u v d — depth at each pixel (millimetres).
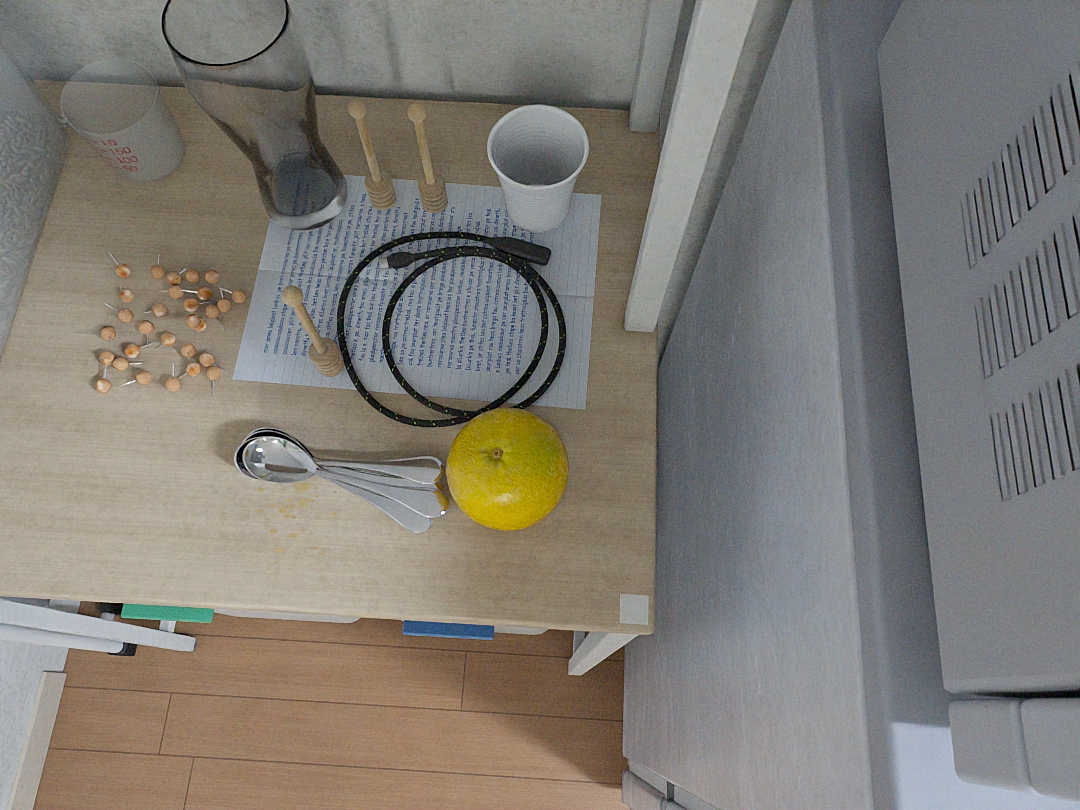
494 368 591
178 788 1278
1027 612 247
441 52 642
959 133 307
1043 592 240
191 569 542
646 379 588
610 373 590
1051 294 243
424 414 579
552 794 1275
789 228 492
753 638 522
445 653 1347
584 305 608
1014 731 252
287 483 540
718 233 714
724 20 328
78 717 1314
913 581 335
